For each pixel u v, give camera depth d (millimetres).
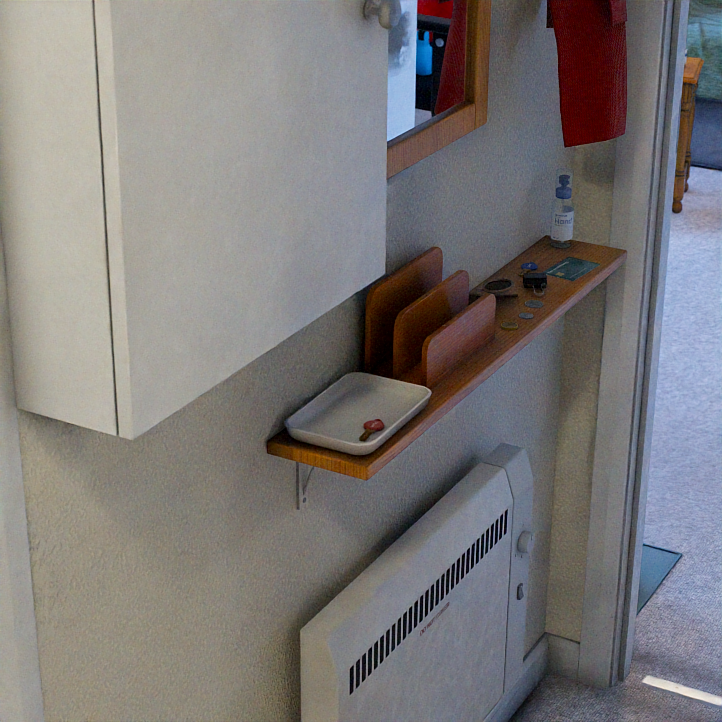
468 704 2540
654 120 2594
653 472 3779
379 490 2307
